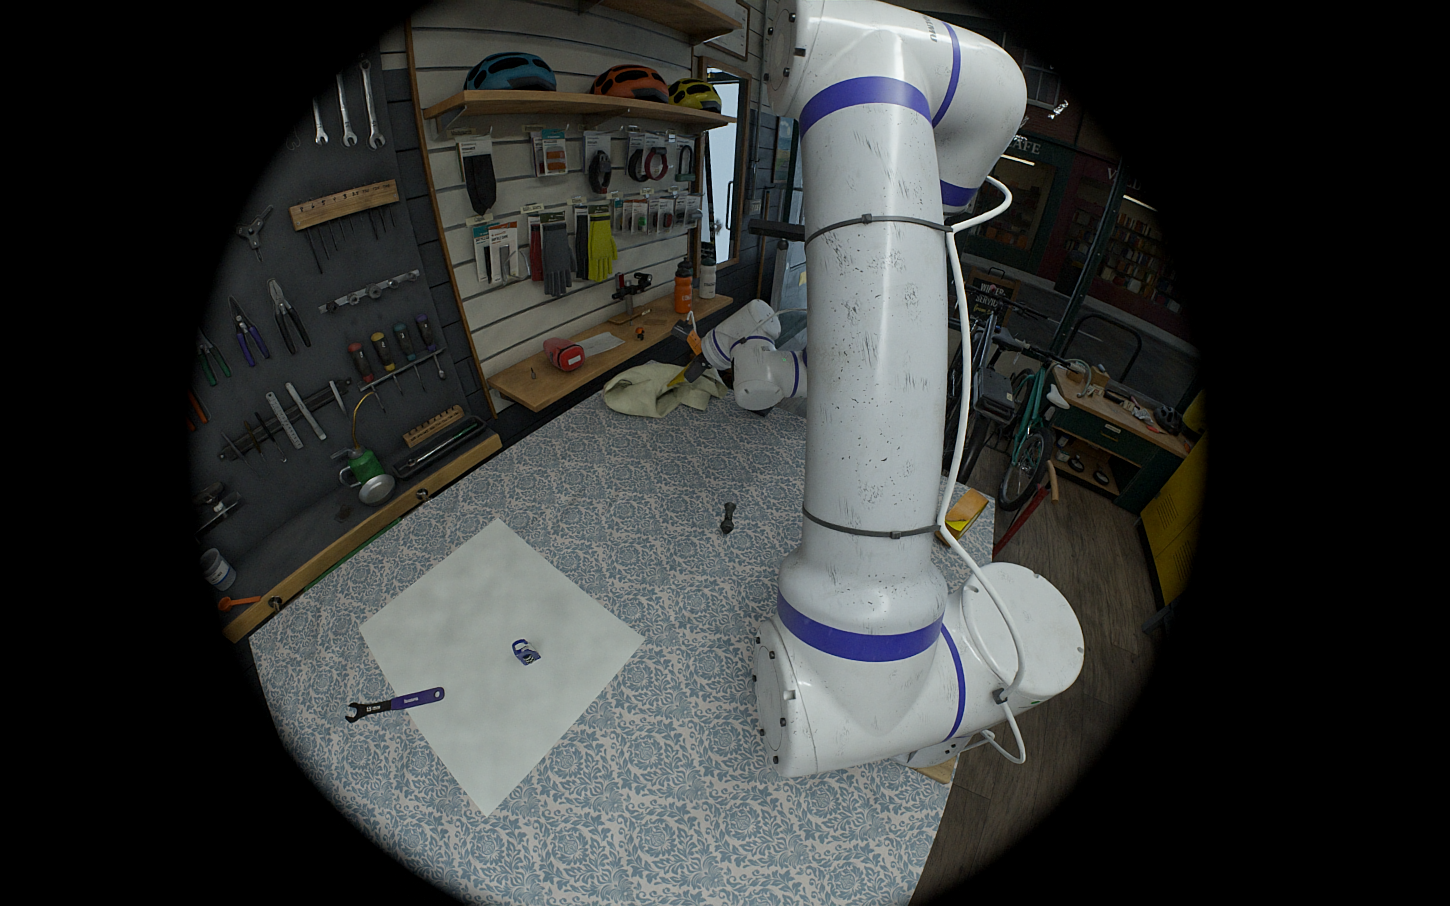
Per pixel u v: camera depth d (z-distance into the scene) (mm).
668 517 797
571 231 1177
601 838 370
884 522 266
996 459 2214
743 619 627
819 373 290
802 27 212
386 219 708
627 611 632
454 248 885
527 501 814
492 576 663
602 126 1076
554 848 353
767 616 632
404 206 729
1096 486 1948
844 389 270
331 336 706
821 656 282
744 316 792
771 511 816
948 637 313
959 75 225
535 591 647
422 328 868
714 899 317
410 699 468
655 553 727
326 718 417
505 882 308
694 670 558
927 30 208
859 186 239
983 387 1357
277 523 702
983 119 253
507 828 363
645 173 1218
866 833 370
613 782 427
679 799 415
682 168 1387
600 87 883
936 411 259
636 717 499
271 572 611
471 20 606
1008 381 1424
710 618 628
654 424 1041
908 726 275
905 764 420
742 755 461
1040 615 315
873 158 231
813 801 410
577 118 991
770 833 380
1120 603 1352
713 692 532
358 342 768
